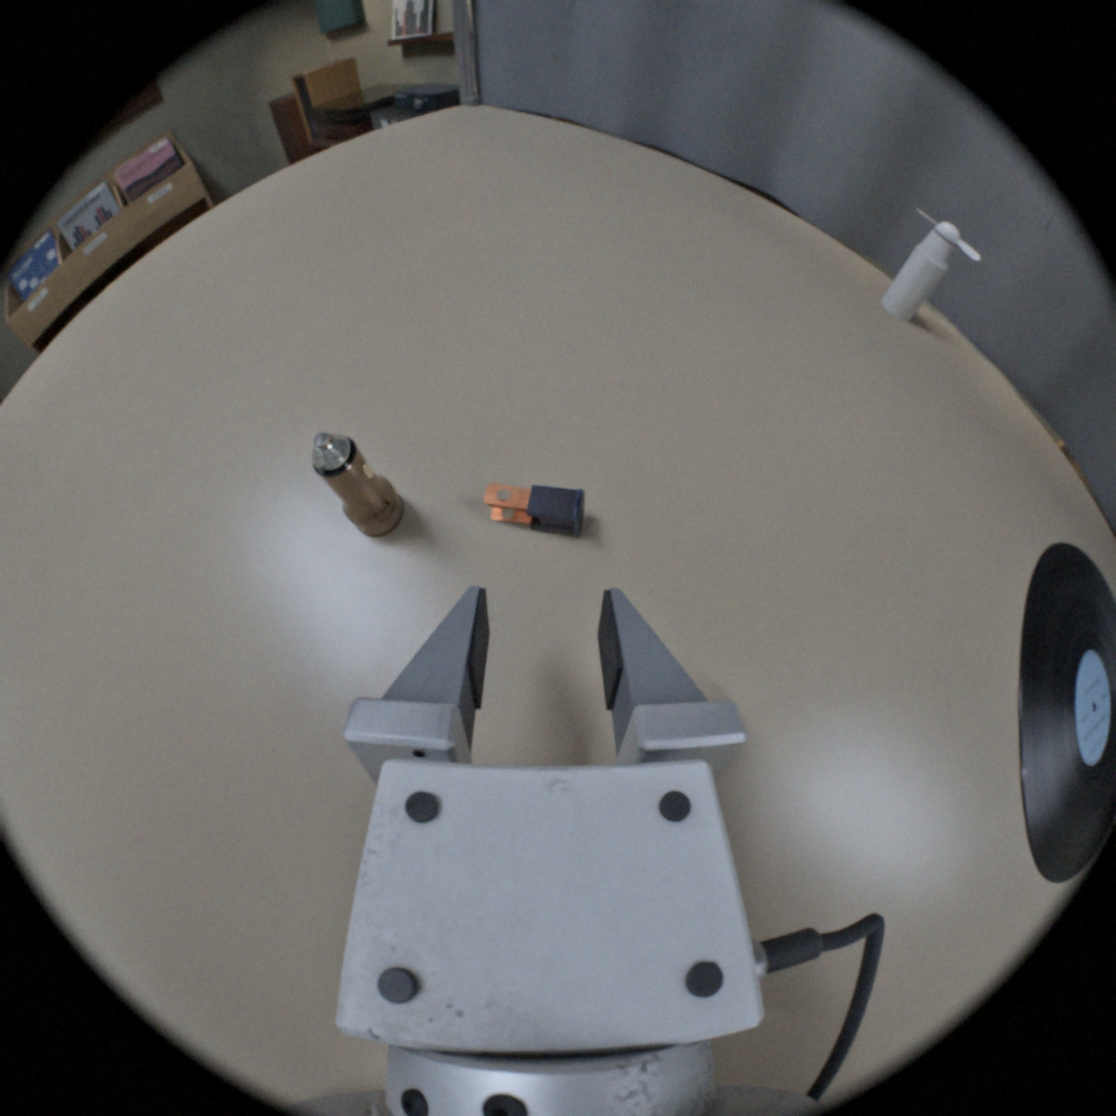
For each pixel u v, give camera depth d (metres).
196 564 0.196
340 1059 0.102
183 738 0.162
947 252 0.214
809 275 0.305
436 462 0.220
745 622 0.191
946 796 0.154
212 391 0.244
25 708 0.151
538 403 0.235
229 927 0.127
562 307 0.268
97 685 0.166
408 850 0.060
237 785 0.156
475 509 0.210
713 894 0.055
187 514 0.208
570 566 0.200
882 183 0.258
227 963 0.118
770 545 0.206
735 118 0.314
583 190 0.345
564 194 0.340
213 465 0.220
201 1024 0.093
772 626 0.191
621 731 0.109
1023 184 0.138
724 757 0.090
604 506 0.212
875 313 0.292
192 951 0.116
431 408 0.233
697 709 0.091
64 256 0.815
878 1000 0.111
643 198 0.343
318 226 0.328
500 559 0.201
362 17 0.823
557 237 0.305
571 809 0.069
